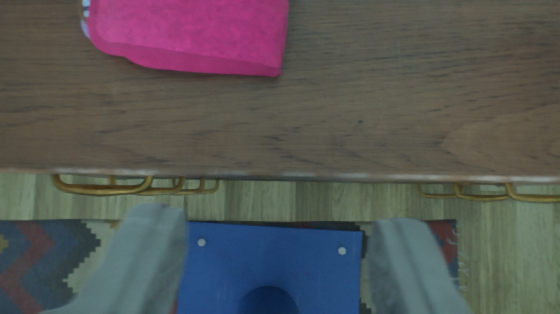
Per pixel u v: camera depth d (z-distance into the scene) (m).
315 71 0.390
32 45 0.389
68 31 0.391
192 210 1.232
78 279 1.208
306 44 0.391
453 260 1.221
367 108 0.387
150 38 0.361
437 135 0.386
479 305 1.218
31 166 0.381
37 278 1.209
